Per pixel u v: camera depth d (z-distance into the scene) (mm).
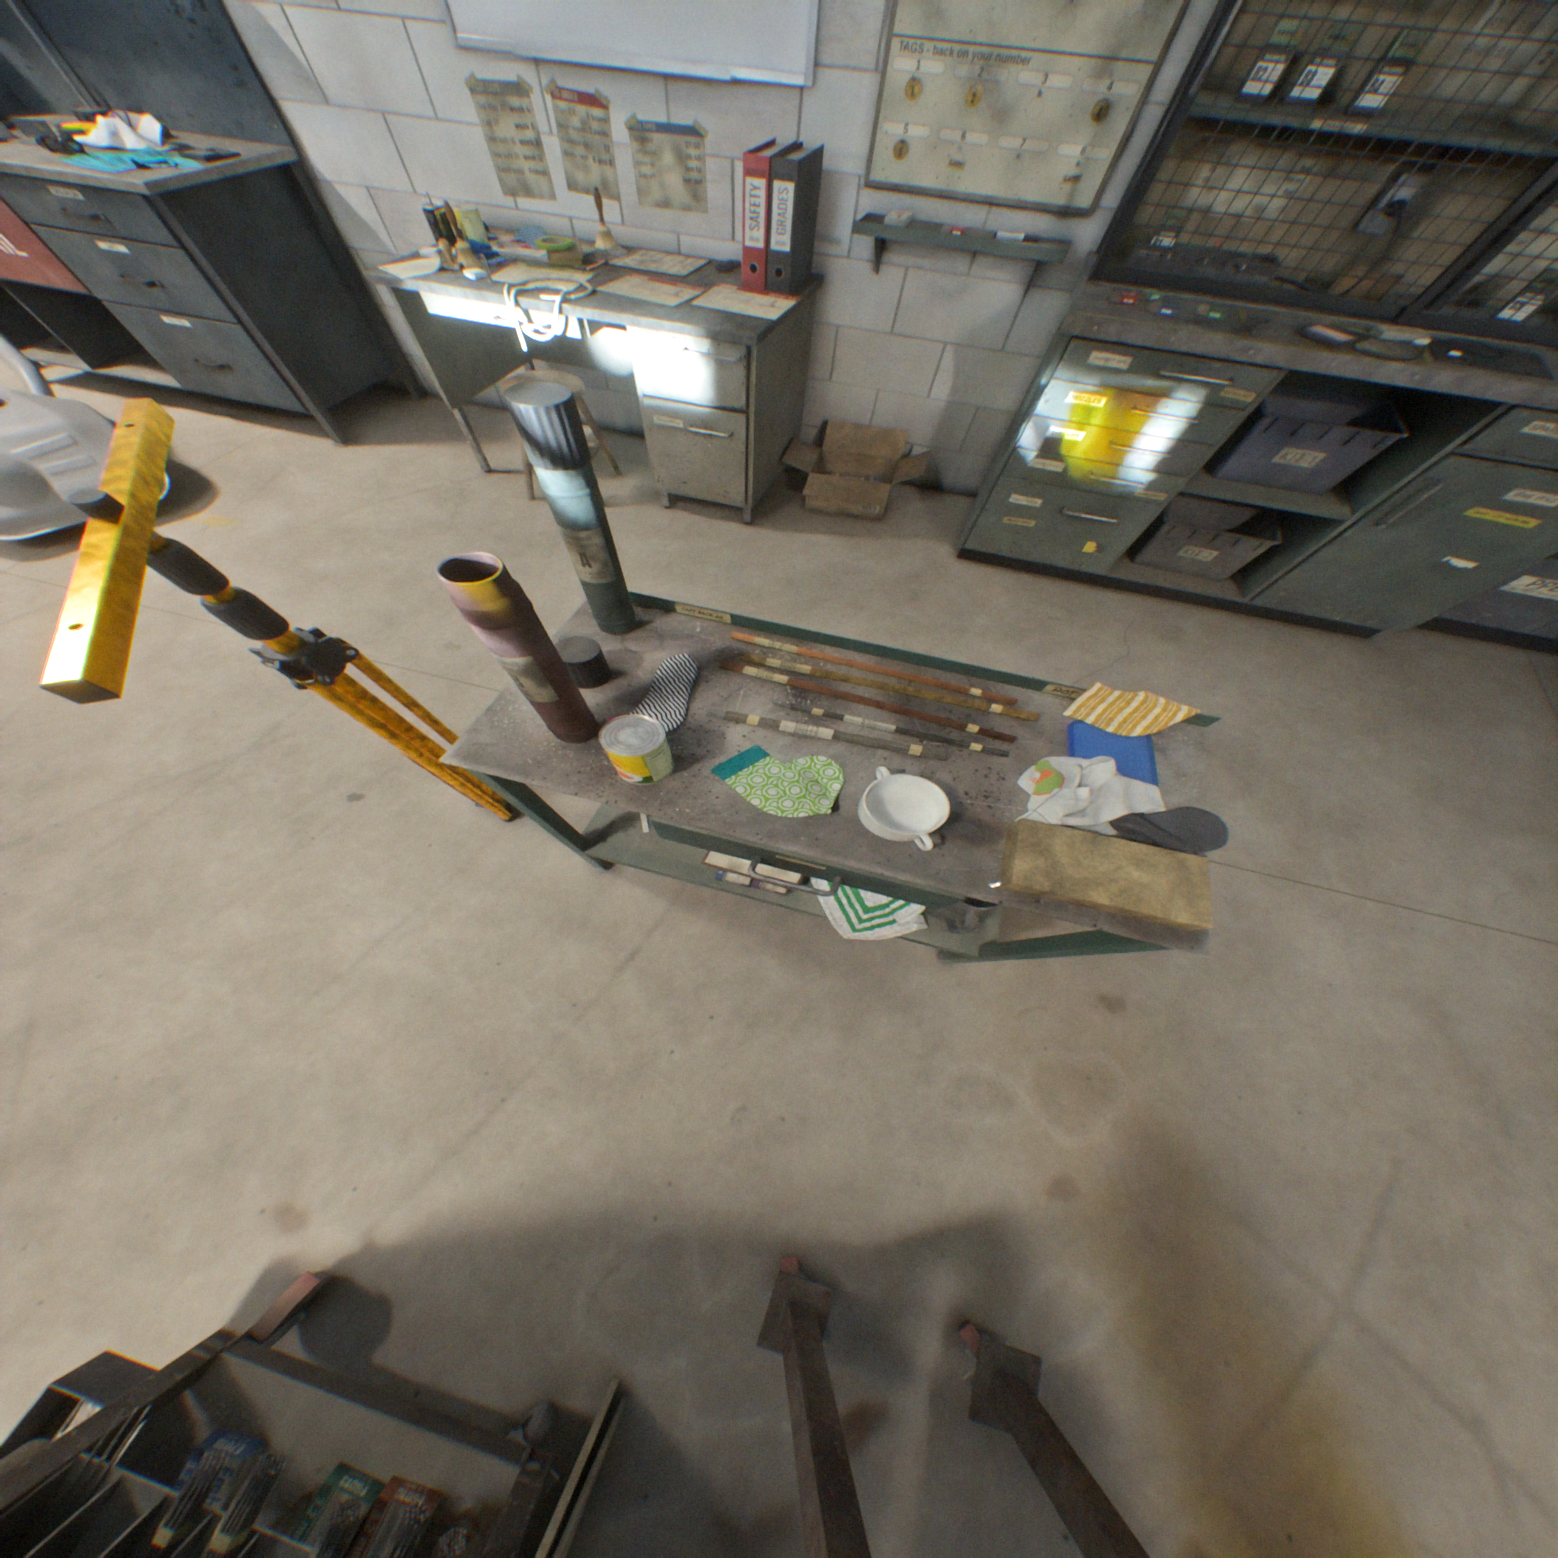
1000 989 1324
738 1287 1016
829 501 2285
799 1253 1046
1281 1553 877
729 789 708
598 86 1579
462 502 2266
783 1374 959
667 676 795
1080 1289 1037
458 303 1703
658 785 706
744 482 2042
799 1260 1041
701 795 701
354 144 1854
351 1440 768
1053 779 703
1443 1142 1194
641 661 819
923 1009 1291
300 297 2117
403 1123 1127
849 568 2153
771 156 1449
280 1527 725
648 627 858
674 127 1614
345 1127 1118
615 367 2305
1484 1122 1219
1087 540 1931
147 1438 761
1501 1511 912
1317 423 1514
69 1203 1036
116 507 555
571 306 1611
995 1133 1165
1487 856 1586
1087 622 2047
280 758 1575
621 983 1291
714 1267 1030
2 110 1947
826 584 2095
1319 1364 997
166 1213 1035
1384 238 1455
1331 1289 1054
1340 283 1473
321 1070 1170
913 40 1349
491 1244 1033
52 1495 620
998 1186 1116
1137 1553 614
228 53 1707
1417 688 1941
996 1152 1147
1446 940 1443
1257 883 1506
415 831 1473
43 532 1931
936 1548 864
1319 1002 1342
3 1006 1207
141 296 1992
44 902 1329
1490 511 1525
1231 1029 1299
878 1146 1143
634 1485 884
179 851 1413
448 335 1967
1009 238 1586
